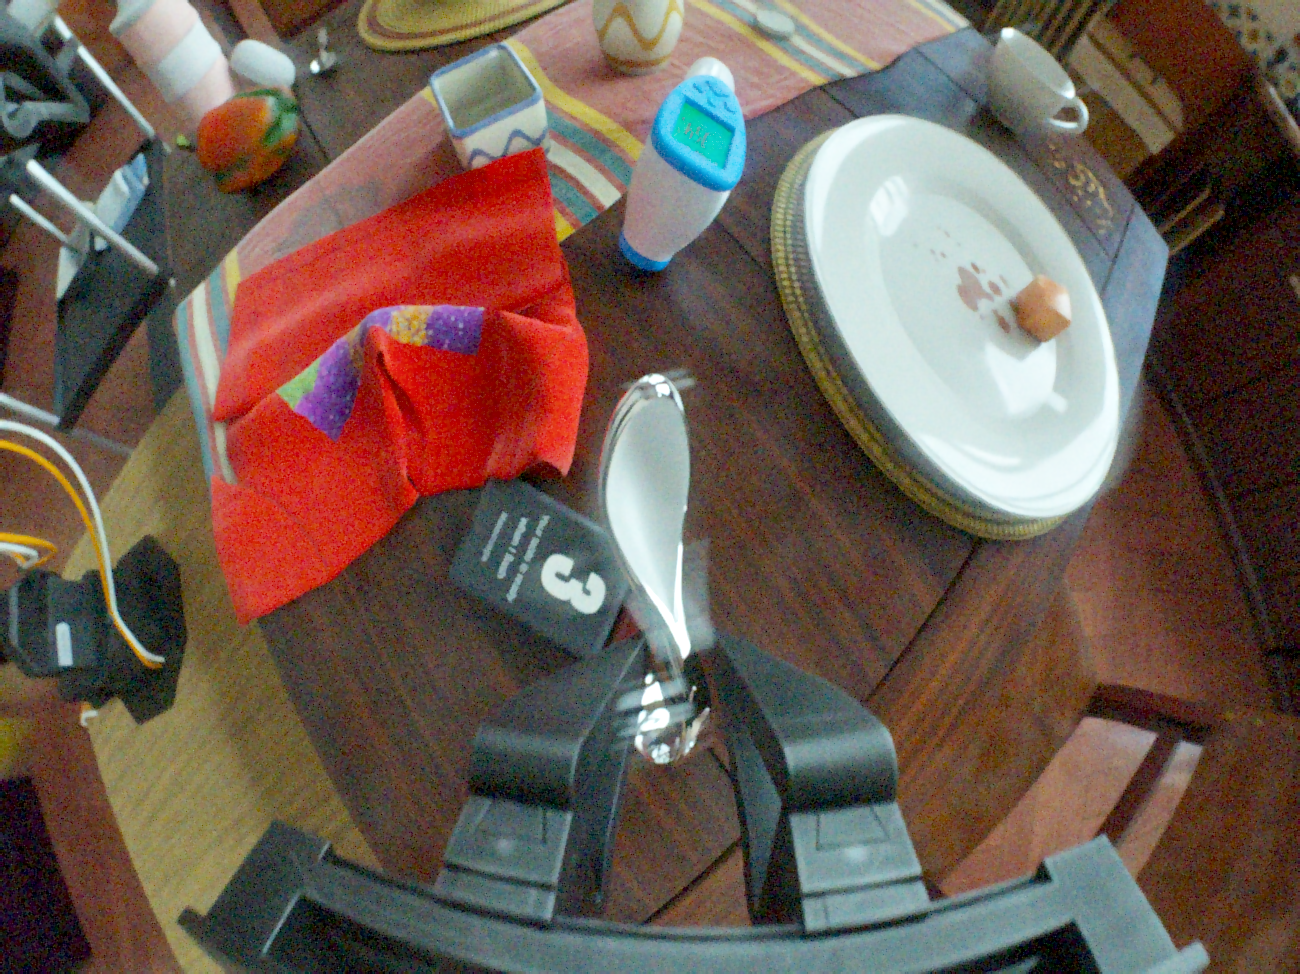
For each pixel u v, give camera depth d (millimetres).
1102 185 274
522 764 65
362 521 210
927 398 202
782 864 60
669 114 164
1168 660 841
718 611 202
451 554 209
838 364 222
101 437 618
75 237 599
